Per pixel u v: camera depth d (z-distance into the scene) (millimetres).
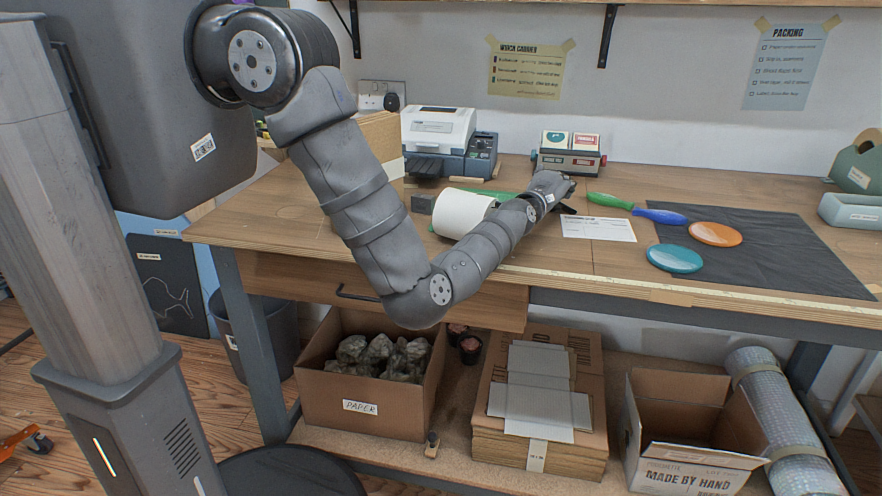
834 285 842
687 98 1286
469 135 1274
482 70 1368
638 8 1210
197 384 1835
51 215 499
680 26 1209
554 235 1001
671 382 1307
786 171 1320
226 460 1259
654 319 911
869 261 913
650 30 1228
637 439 1185
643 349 1715
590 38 1267
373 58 1421
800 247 957
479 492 1298
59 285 533
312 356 1431
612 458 1334
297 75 511
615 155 1402
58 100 484
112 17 460
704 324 893
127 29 465
